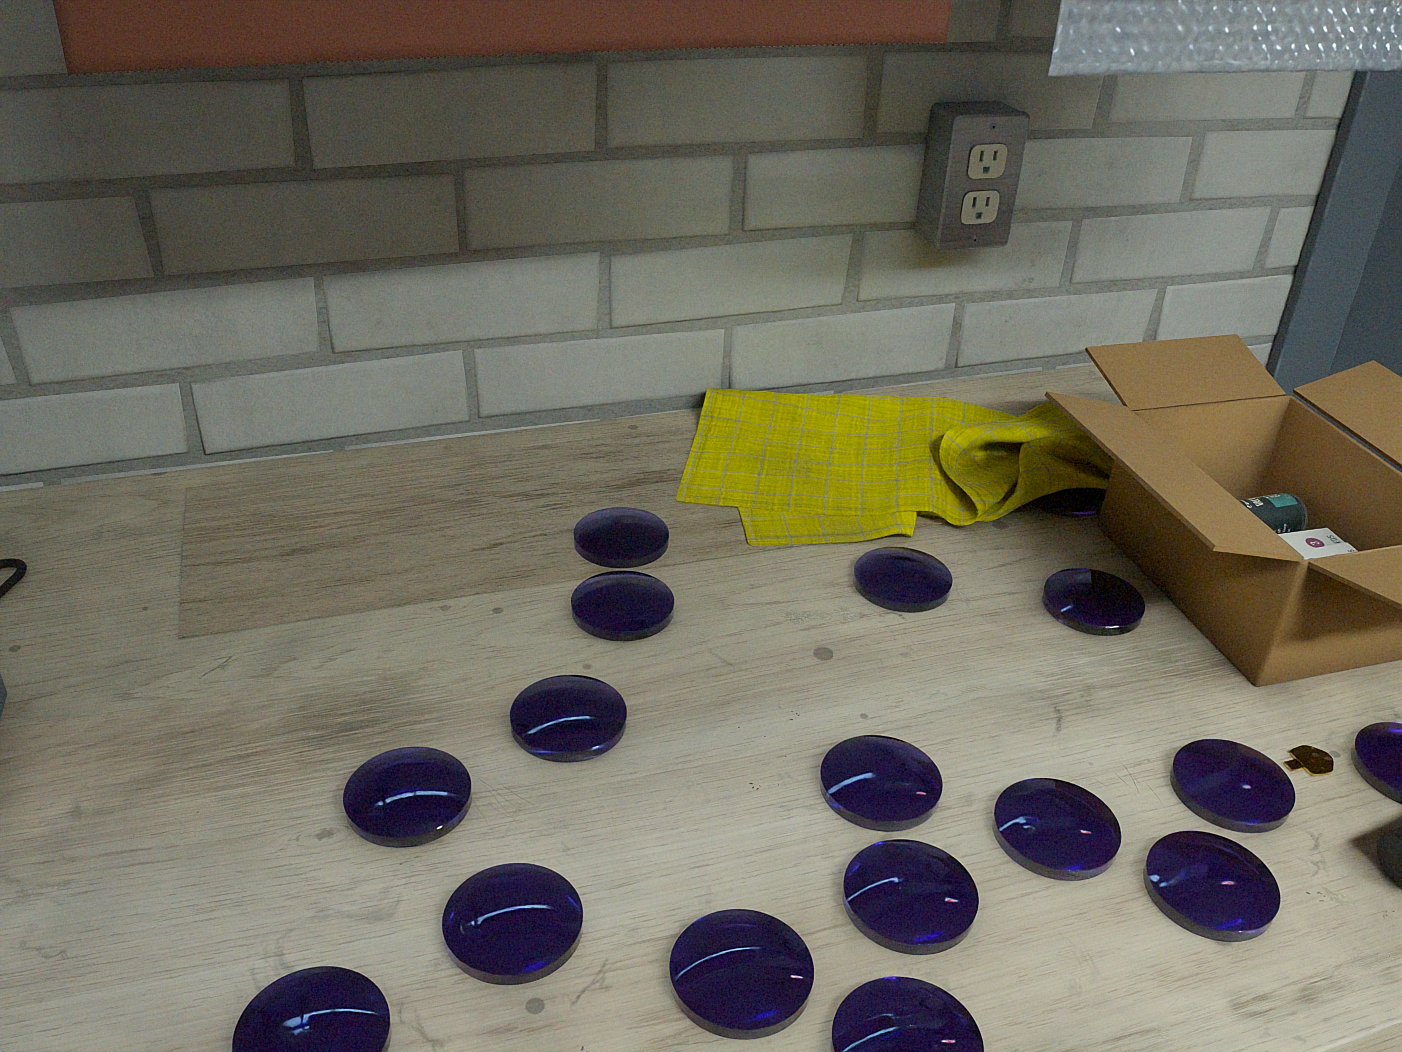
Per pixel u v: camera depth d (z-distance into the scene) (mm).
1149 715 764
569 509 935
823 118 986
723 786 699
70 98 808
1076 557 910
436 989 578
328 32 570
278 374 960
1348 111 1133
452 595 837
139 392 932
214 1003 565
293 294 930
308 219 902
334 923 607
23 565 838
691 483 971
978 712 760
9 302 869
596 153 946
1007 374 1169
